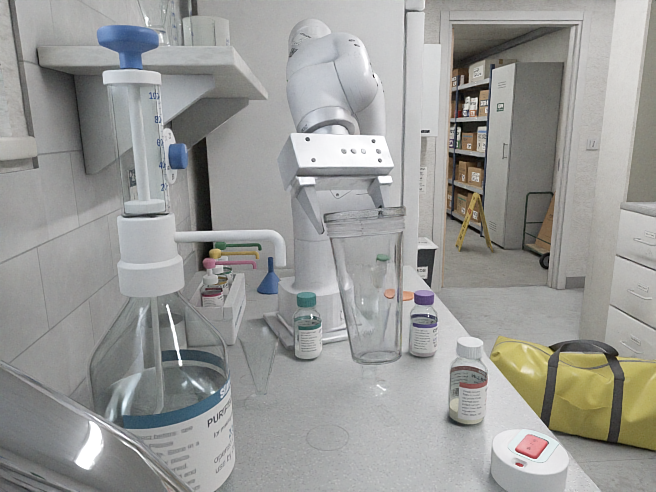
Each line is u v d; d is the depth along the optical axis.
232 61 0.583
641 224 2.378
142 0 0.975
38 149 0.566
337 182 0.642
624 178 2.516
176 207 1.202
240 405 0.713
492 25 3.625
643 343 2.387
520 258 5.027
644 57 2.374
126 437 0.089
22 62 0.541
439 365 0.825
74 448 0.081
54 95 0.608
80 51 0.569
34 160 0.564
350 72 0.644
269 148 1.397
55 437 0.080
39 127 0.570
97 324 0.717
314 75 0.657
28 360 0.534
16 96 0.537
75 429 0.083
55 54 0.568
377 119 0.893
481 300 3.829
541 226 5.274
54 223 0.599
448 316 1.038
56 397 0.087
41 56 0.568
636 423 1.986
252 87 0.892
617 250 2.563
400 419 0.674
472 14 3.539
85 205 0.688
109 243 0.771
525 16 3.565
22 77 0.544
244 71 0.698
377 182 0.654
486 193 5.797
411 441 0.627
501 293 3.984
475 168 6.382
